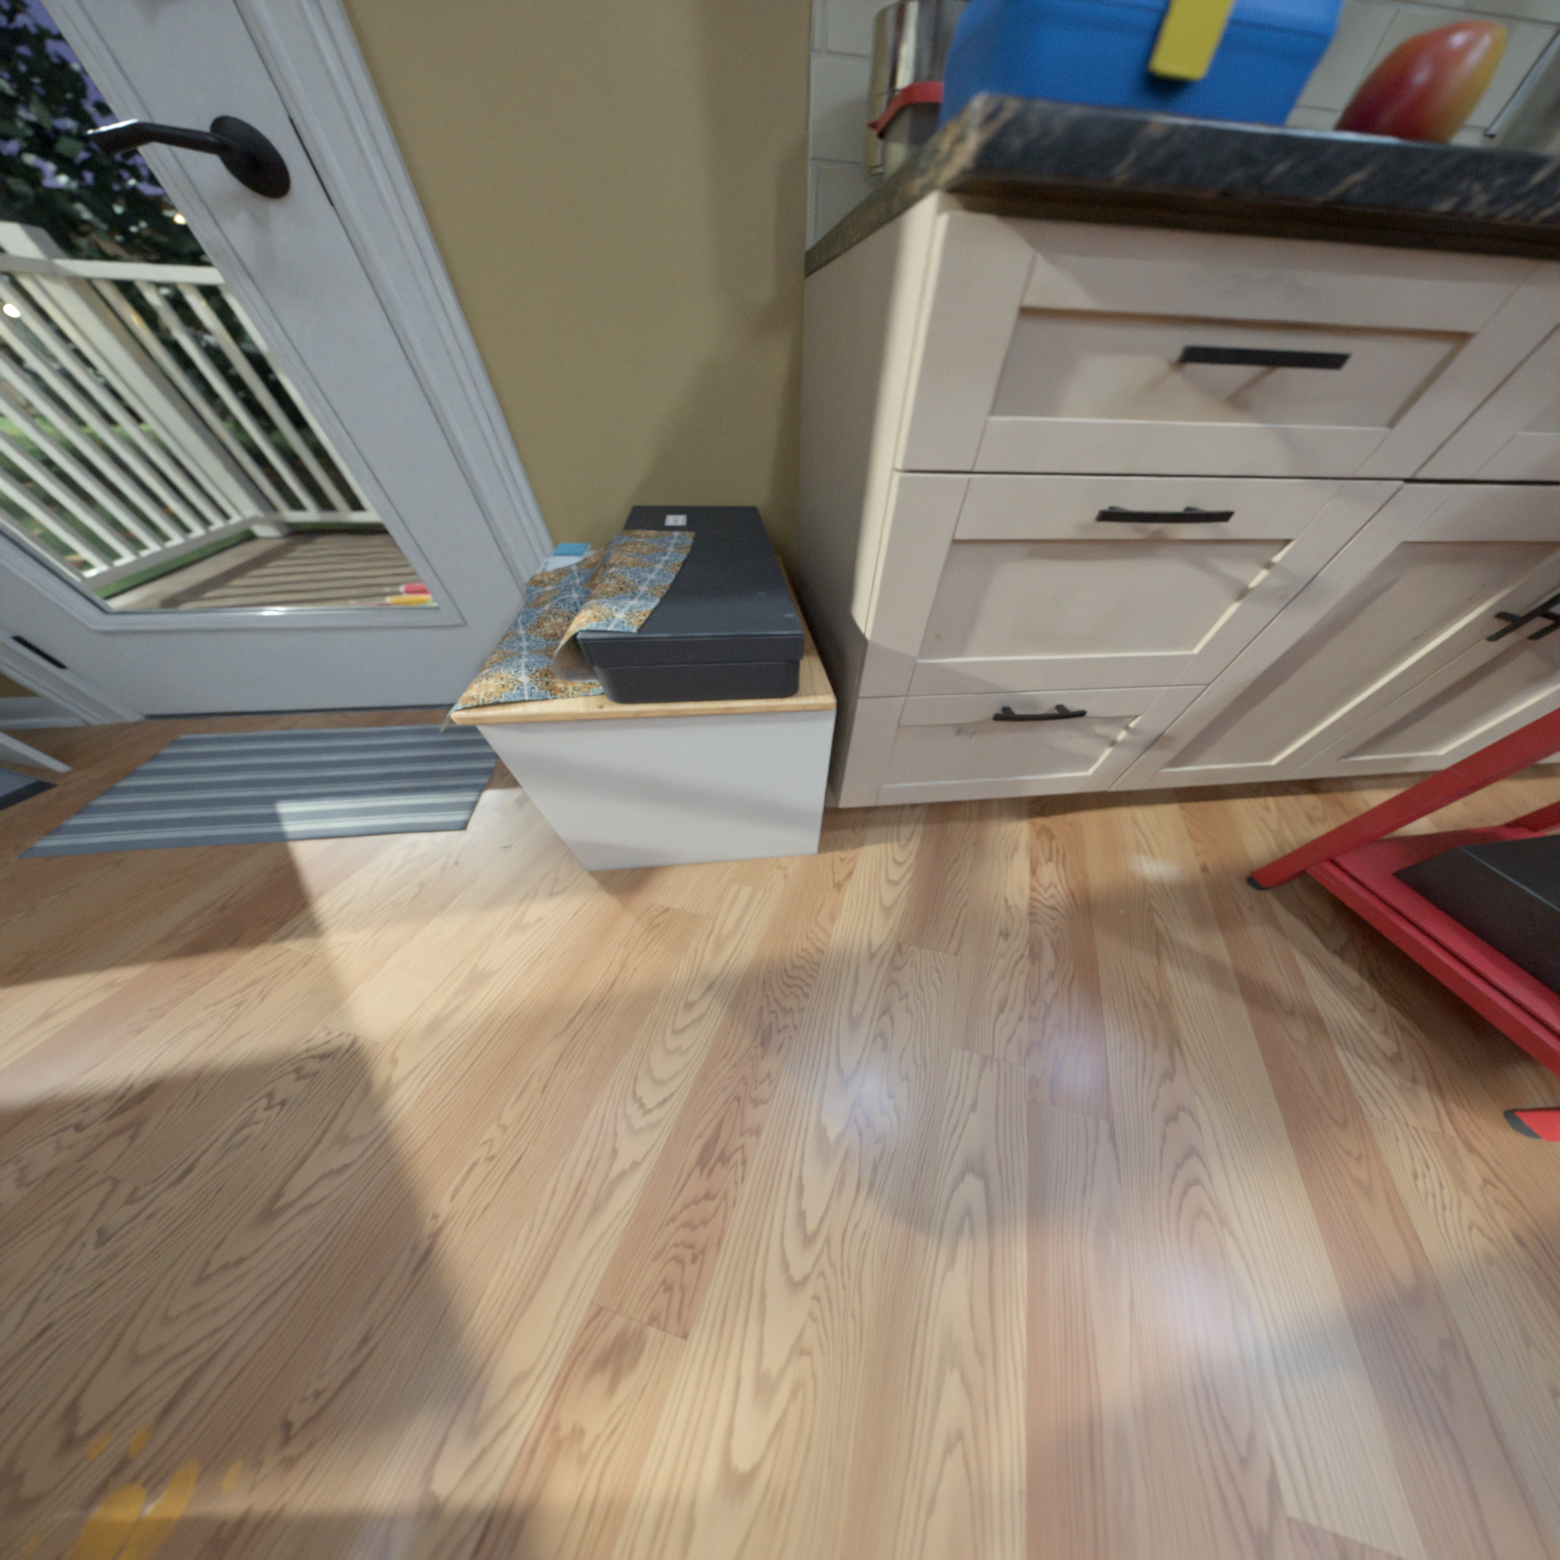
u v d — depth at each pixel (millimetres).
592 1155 568
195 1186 536
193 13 488
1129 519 453
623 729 588
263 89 526
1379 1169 583
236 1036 652
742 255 664
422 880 849
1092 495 459
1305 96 606
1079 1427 434
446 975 723
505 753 599
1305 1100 636
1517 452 471
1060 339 366
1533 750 561
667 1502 399
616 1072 634
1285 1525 400
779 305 709
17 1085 602
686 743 621
